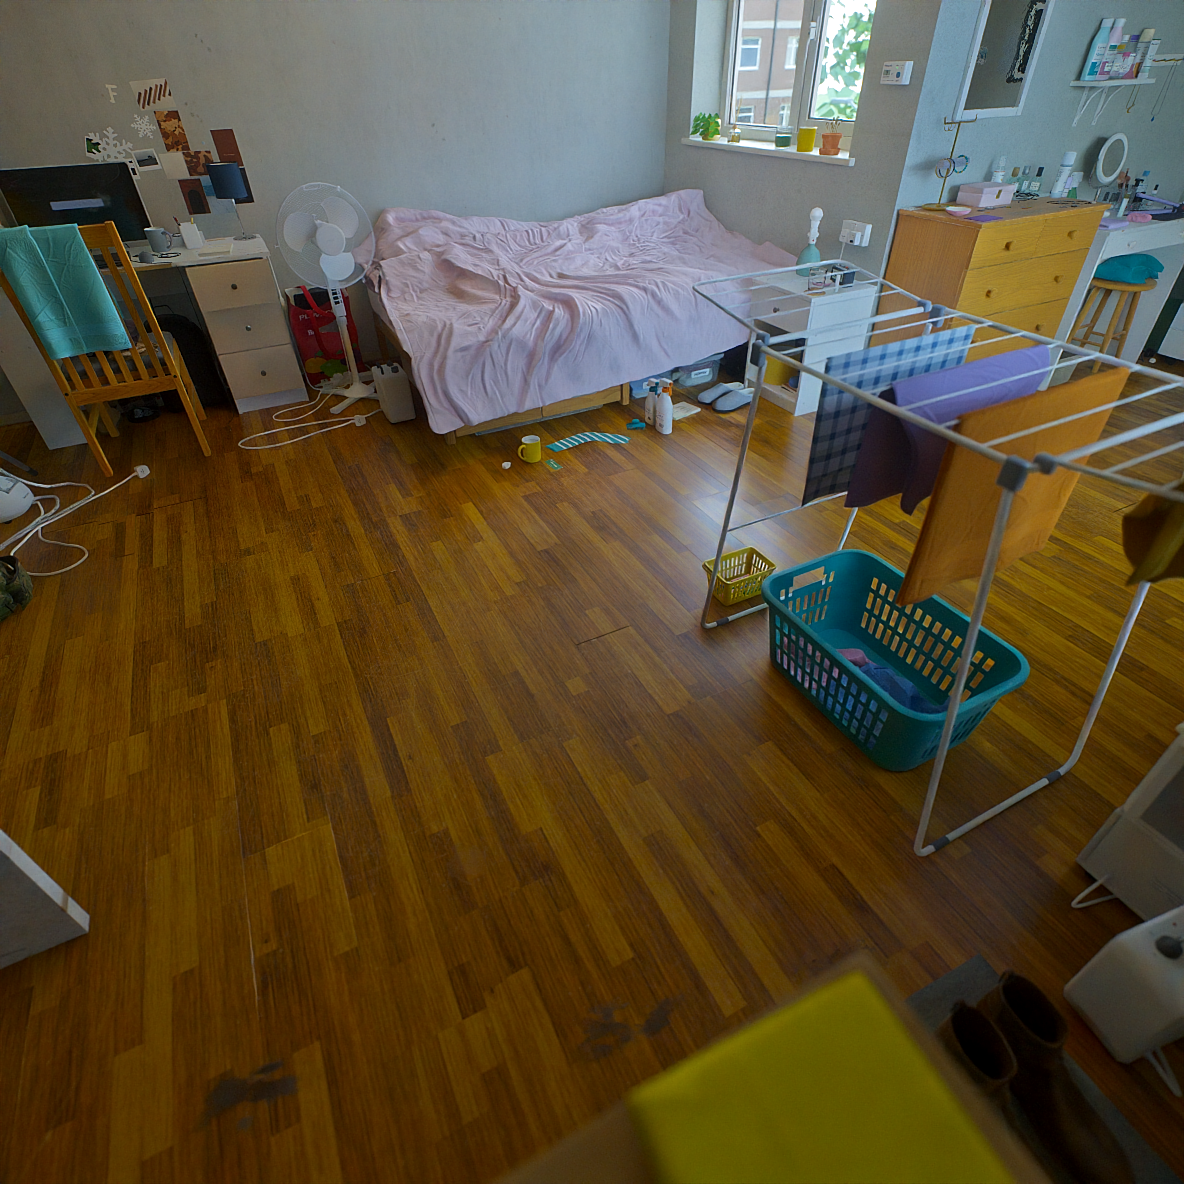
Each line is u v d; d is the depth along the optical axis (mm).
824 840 1512
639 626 2098
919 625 1823
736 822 1552
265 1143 1107
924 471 1346
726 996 1265
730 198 3781
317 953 1343
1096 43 2833
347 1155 1092
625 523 2568
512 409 2975
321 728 1802
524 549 2445
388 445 3145
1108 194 3360
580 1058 1191
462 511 2664
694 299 3221
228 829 1567
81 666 2012
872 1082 407
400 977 1304
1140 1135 1085
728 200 3800
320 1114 1136
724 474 2853
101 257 2994
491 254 3375
